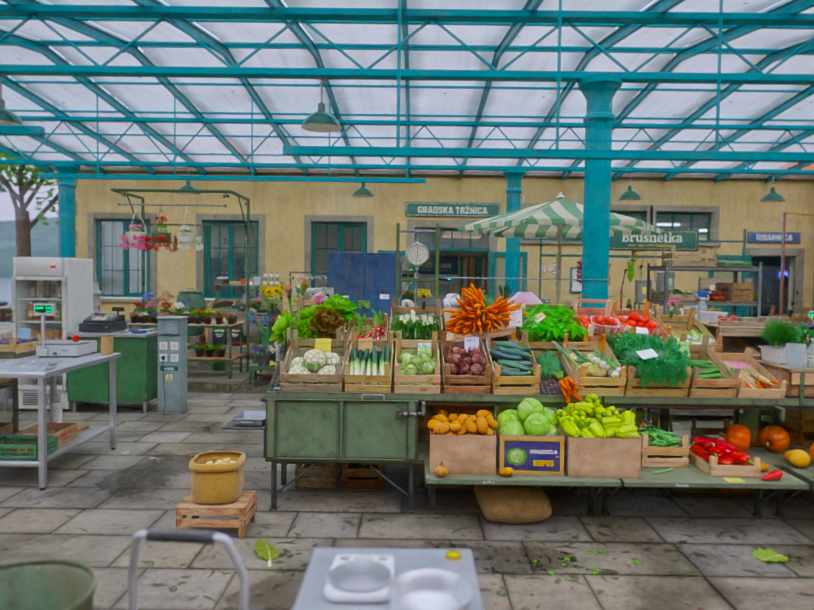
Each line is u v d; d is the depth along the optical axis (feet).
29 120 31.925
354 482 15.034
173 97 30.362
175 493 14.552
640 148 37.674
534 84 28.177
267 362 29.316
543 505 12.813
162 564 10.984
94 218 44.106
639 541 12.216
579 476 12.297
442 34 22.505
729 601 9.969
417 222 43.952
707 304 22.507
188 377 30.979
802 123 32.863
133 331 23.035
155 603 9.680
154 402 24.838
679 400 13.382
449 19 17.368
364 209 43.971
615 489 12.934
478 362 13.427
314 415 13.343
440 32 22.185
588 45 24.116
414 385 13.368
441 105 30.952
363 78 17.458
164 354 22.777
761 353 15.394
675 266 22.482
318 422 13.348
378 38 23.322
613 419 12.568
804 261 43.988
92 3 18.848
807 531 12.816
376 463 13.496
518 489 13.038
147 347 22.693
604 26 20.429
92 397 22.685
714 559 11.469
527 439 12.375
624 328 15.518
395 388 13.382
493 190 43.885
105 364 22.637
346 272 22.503
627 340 14.068
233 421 13.364
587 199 17.347
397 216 43.980
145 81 28.433
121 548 11.602
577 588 10.325
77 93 30.009
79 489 14.736
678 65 25.985
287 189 43.939
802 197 43.820
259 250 44.027
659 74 17.182
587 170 17.333
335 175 43.889
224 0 18.326
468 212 43.850
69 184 31.742
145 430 20.374
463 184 43.878
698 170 31.714
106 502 13.922
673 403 13.385
